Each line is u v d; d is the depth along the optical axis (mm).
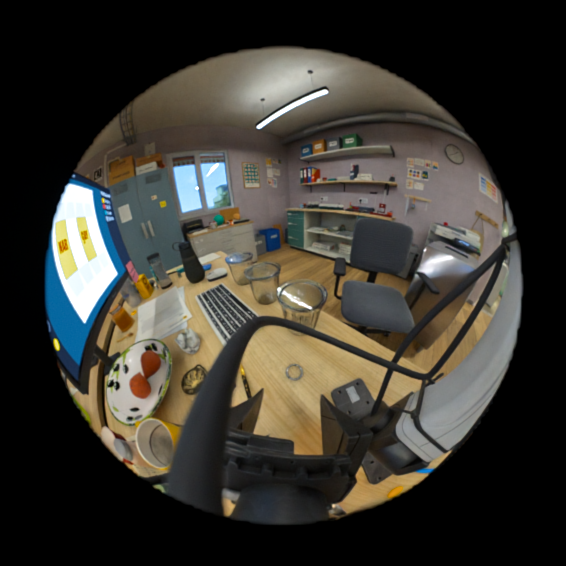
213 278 568
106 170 555
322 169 2165
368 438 54
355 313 691
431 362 694
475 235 576
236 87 567
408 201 1387
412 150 941
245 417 77
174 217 1451
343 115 1193
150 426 85
